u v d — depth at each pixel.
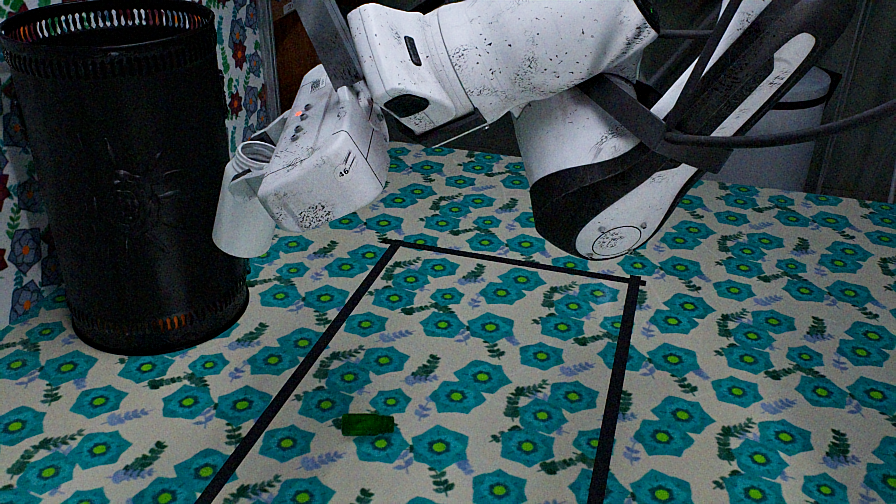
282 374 0.888
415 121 0.553
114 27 0.927
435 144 0.580
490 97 0.553
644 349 0.938
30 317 0.974
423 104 0.535
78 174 0.807
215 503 0.727
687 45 2.733
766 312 1.009
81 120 0.778
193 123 0.831
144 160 0.810
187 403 0.844
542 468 0.771
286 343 0.937
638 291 1.046
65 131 0.786
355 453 0.785
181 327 0.910
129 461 0.771
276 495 0.737
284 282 1.051
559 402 0.855
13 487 0.740
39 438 0.796
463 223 1.202
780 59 0.486
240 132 1.416
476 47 0.538
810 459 0.788
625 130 0.569
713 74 0.494
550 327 0.973
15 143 0.929
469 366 0.905
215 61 0.859
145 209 0.833
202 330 0.931
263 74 1.461
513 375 0.893
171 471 0.760
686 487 0.753
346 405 0.845
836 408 0.854
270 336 0.948
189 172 0.846
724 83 0.492
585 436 0.811
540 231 0.595
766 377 0.897
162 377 0.880
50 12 0.879
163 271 0.872
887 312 1.013
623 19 0.520
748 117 0.521
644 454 0.790
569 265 1.101
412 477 0.759
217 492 0.739
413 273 1.076
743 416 0.840
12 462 0.767
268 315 0.986
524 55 0.531
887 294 1.050
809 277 1.084
